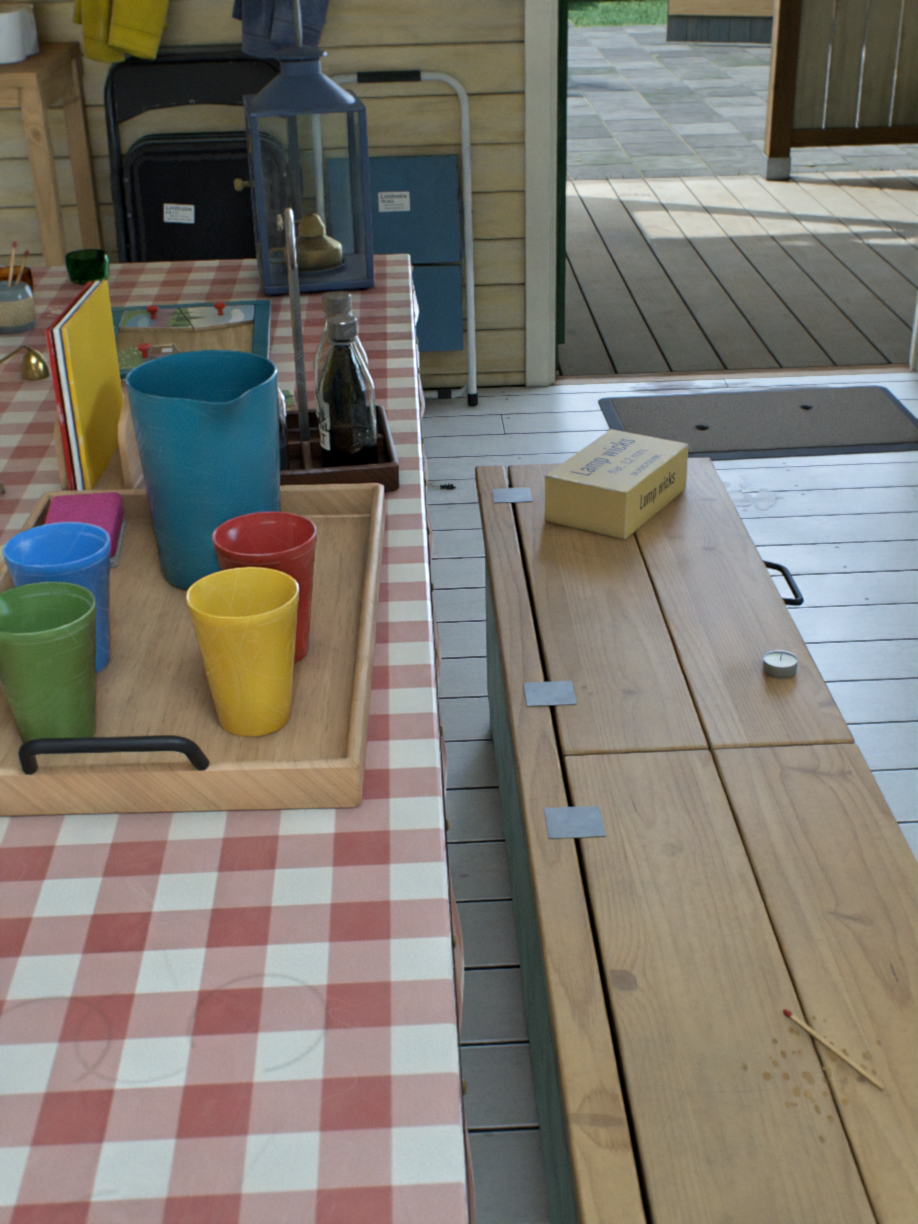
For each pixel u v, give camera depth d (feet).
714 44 31.867
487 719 8.140
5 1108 2.460
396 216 11.960
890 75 19.486
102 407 4.799
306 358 5.884
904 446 11.451
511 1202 5.292
